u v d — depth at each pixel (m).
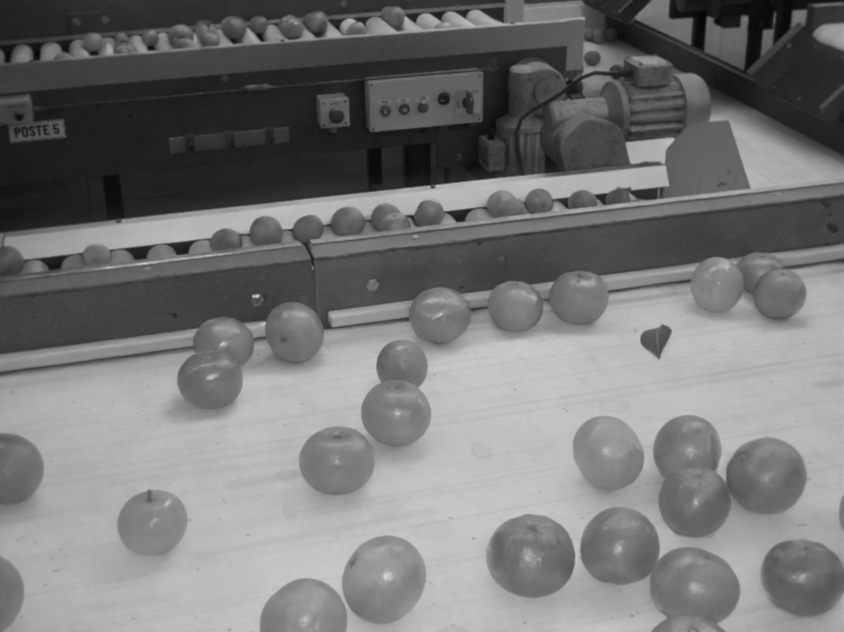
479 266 1.264
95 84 2.857
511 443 1.030
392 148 5.850
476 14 3.477
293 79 2.983
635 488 0.965
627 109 2.452
